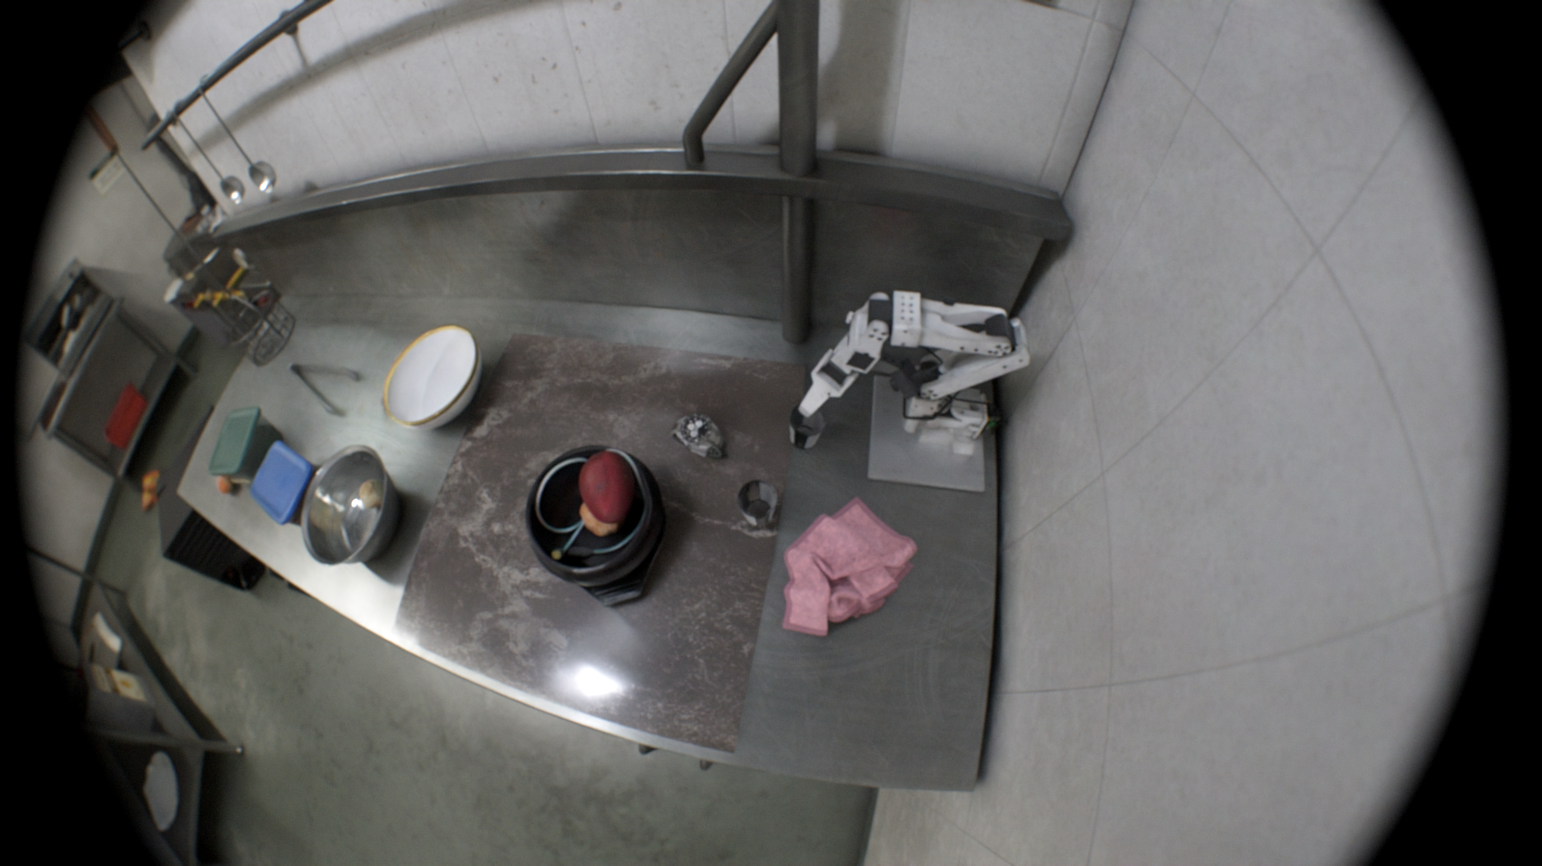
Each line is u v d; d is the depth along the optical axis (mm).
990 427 716
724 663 571
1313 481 160
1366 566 112
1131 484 362
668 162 554
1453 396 68
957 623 581
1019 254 600
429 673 1219
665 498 680
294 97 503
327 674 1182
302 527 577
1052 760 367
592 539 637
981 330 745
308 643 1229
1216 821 150
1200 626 235
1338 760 89
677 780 1096
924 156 553
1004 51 405
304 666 1185
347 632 1264
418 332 870
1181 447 297
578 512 656
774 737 525
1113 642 336
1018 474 642
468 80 521
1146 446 346
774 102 530
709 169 540
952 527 644
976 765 489
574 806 1050
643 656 576
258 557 630
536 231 727
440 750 1101
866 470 691
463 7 420
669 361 793
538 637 587
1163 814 197
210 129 517
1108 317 430
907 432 705
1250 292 221
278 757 992
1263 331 210
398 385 741
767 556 636
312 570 624
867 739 518
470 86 530
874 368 567
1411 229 83
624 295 838
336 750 1051
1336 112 114
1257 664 172
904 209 531
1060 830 304
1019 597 559
